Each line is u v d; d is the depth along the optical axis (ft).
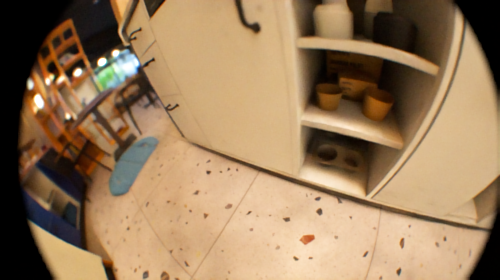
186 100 1.611
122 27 0.826
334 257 1.164
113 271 1.056
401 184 0.850
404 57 0.367
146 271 1.212
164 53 1.095
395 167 0.796
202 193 2.135
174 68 1.226
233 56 0.855
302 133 1.297
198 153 2.840
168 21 0.742
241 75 0.962
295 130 1.127
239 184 2.132
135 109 9.303
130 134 4.949
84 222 1.826
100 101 2.699
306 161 1.782
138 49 1.204
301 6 0.609
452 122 0.295
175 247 1.530
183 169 2.605
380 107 0.794
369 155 1.541
